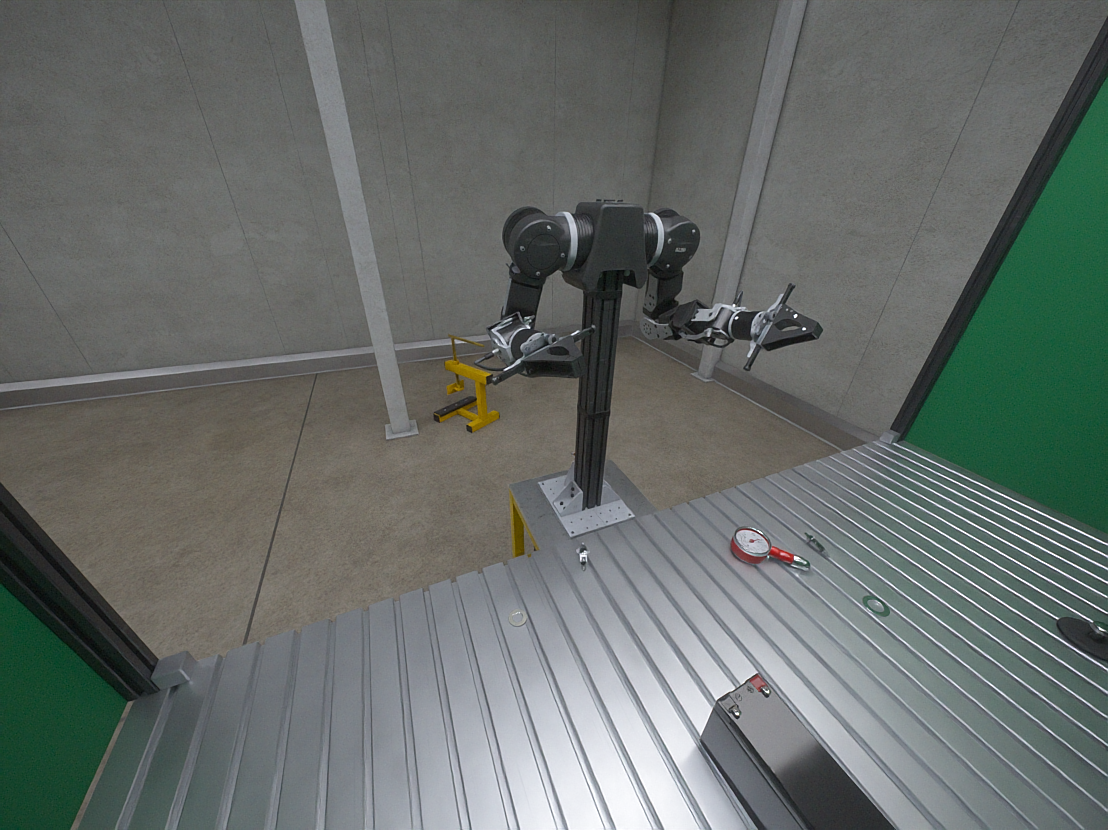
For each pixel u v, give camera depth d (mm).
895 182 1864
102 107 2089
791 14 2059
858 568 674
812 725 470
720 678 513
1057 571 681
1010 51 1474
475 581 633
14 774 342
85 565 1472
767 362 2692
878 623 590
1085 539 746
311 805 398
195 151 2296
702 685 510
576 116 2983
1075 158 712
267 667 512
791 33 2105
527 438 2312
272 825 394
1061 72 1378
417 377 3035
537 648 554
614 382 3041
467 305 3330
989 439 888
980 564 687
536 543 1021
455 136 2748
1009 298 819
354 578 1450
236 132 2325
